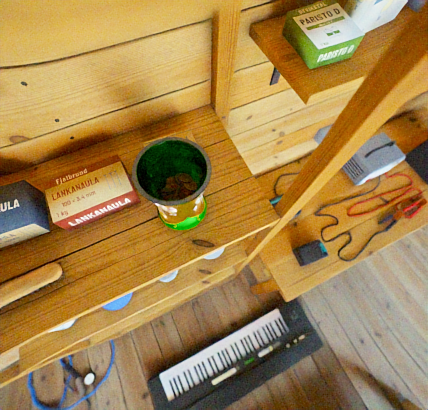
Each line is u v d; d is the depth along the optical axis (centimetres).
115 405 148.6
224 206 49.2
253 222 48.1
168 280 81.7
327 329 167.4
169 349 160.3
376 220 107.6
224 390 144.7
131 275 43.6
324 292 176.6
